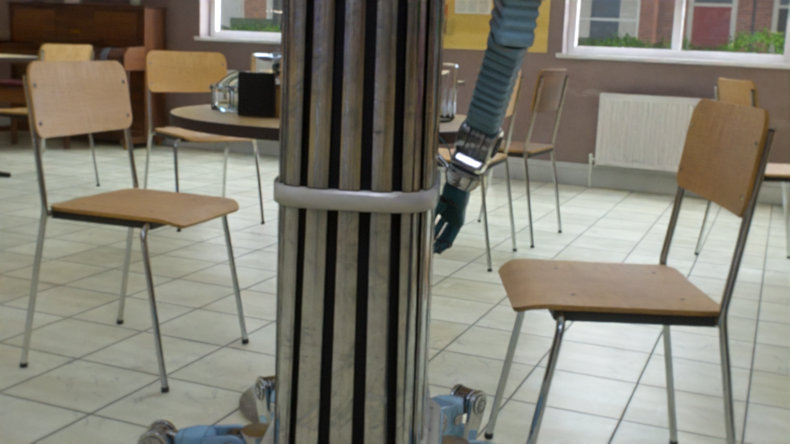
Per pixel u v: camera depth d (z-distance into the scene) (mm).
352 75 1321
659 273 2105
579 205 5803
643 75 6422
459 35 6851
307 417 1402
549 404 2526
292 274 1380
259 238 4438
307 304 1377
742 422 2462
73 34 7774
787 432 2409
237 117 2171
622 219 5383
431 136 1380
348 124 1331
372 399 1391
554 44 6621
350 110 1328
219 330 3031
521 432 2334
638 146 6414
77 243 4165
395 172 1366
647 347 3055
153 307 2466
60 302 3260
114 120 2853
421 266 1405
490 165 4052
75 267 3746
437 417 1668
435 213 1551
